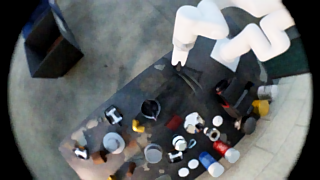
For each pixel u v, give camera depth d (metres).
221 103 0.698
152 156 0.641
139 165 0.698
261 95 0.707
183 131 0.715
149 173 0.699
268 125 0.624
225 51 0.684
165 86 0.715
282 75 0.832
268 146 0.497
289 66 0.822
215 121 0.715
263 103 0.599
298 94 0.525
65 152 0.671
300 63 0.668
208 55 0.732
